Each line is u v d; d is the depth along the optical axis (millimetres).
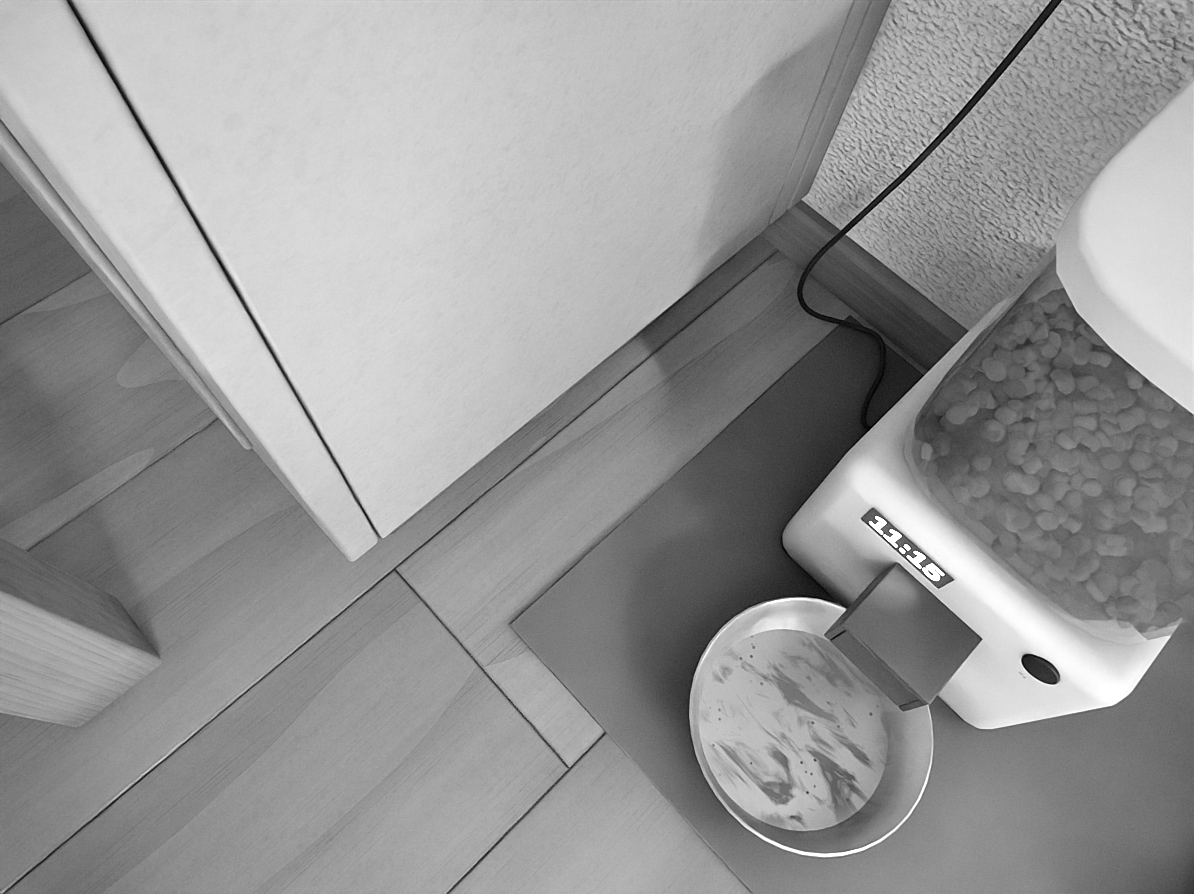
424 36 225
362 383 328
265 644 491
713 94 371
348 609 502
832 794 466
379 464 390
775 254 635
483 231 314
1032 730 492
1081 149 425
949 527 394
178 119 189
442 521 529
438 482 459
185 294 228
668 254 469
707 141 401
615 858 453
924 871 457
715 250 523
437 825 455
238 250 230
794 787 467
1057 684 387
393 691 484
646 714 483
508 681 490
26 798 449
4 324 571
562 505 538
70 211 259
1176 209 255
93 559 506
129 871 437
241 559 511
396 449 392
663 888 449
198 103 190
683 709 486
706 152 409
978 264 519
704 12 318
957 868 458
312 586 507
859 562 456
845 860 457
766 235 635
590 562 520
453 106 253
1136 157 268
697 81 352
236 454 540
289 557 514
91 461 533
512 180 304
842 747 477
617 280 442
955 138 475
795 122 468
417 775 465
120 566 505
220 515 522
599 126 321
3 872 434
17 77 158
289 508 527
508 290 361
